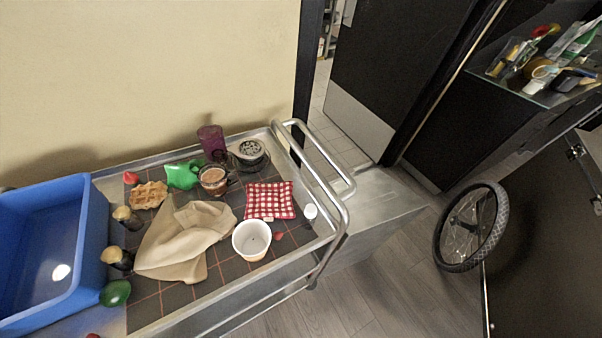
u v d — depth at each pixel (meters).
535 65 1.183
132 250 0.507
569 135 0.939
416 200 0.861
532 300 0.778
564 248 0.754
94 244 0.456
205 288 0.466
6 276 0.418
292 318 1.154
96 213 0.501
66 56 0.466
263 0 0.567
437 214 1.665
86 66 0.493
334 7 2.994
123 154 0.686
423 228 1.574
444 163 1.605
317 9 0.639
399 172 1.940
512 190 1.114
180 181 0.614
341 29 1.821
